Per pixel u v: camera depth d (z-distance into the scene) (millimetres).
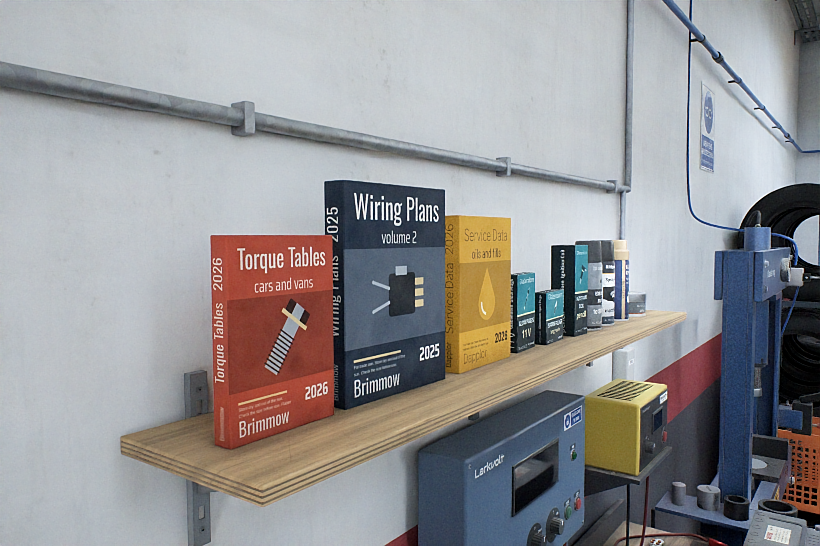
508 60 1394
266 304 654
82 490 664
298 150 897
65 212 641
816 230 6301
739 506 1941
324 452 614
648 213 2286
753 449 2526
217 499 802
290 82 881
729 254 2037
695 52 2792
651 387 1791
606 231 1934
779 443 2473
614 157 1974
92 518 673
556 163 1619
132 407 706
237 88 809
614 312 1556
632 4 1997
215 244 620
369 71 1016
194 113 731
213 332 629
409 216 850
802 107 6324
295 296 687
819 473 2866
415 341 869
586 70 1765
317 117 925
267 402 659
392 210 821
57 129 633
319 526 954
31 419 621
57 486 643
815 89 6252
